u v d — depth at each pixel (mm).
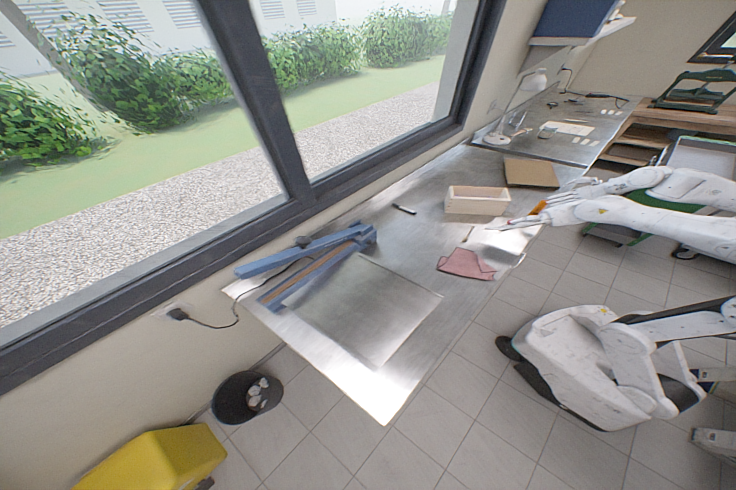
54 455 756
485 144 1555
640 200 1622
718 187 611
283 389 1365
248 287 863
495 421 1217
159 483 841
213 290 796
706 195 630
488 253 913
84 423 761
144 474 859
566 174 1260
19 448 652
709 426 1159
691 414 1194
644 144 2390
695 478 1043
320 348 697
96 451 888
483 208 1034
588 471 1075
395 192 1230
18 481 720
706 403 1222
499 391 1307
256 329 1163
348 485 1085
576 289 1715
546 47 1326
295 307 720
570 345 1190
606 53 2418
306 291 768
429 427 1215
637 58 2332
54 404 644
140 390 850
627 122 2336
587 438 1153
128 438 979
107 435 876
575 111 1854
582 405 1085
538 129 1671
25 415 606
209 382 1162
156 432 983
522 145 1517
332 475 1111
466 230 1007
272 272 906
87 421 765
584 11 1118
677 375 940
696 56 2133
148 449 910
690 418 1184
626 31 2252
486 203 1006
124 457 895
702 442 1077
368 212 1128
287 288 784
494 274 845
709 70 1991
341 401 1314
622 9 2176
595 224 1909
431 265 888
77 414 719
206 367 1060
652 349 848
